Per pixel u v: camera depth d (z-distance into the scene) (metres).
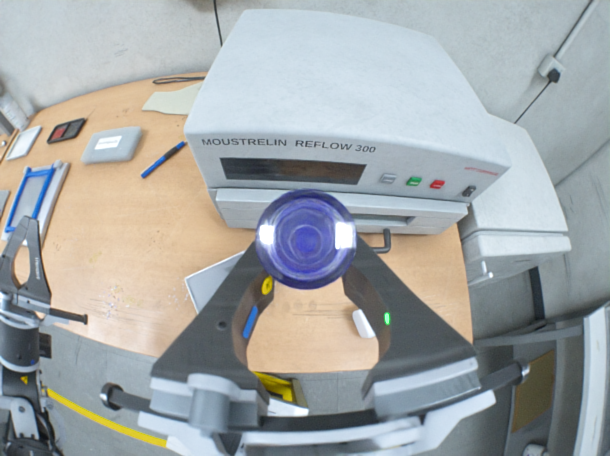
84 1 0.285
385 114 0.259
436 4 0.410
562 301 0.973
